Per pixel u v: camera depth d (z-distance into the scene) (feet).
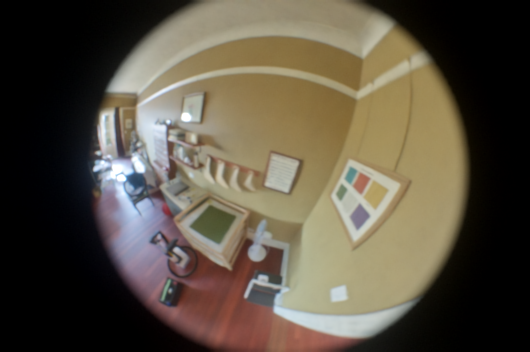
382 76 0.775
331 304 0.599
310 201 3.399
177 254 2.009
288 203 3.584
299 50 1.649
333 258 1.346
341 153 2.621
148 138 4.362
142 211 2.524
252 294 1.898
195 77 2.222
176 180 3.872
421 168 0.407
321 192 3.202
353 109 2.097
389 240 0.566
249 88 2.384
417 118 0.401
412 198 0.470
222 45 1.656
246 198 3.863
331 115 2.321
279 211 3.802
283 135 2.779
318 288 1.112
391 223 0.647
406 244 0.337
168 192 2.950
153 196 3.951
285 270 3.145
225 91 2.487
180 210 2.977
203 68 2.117
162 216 3.369
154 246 1.746
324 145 2.667
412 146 0.537
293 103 2.397
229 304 1.449
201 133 3.196
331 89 2.028
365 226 1.025
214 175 3.781
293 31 1.245
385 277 0.324
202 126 3.081
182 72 2.146
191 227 2.369
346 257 1.079
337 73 1.770
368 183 1.278
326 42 1.302
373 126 1.349
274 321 1.124
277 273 3.379
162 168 3.574
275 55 1.831
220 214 3.467
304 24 0.921
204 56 1.854
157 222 2.845
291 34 1.345
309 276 1.633
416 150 0.479
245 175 3.477
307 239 2.878
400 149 0.736
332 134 2.509
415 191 0.450
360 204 1.322
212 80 2.341
